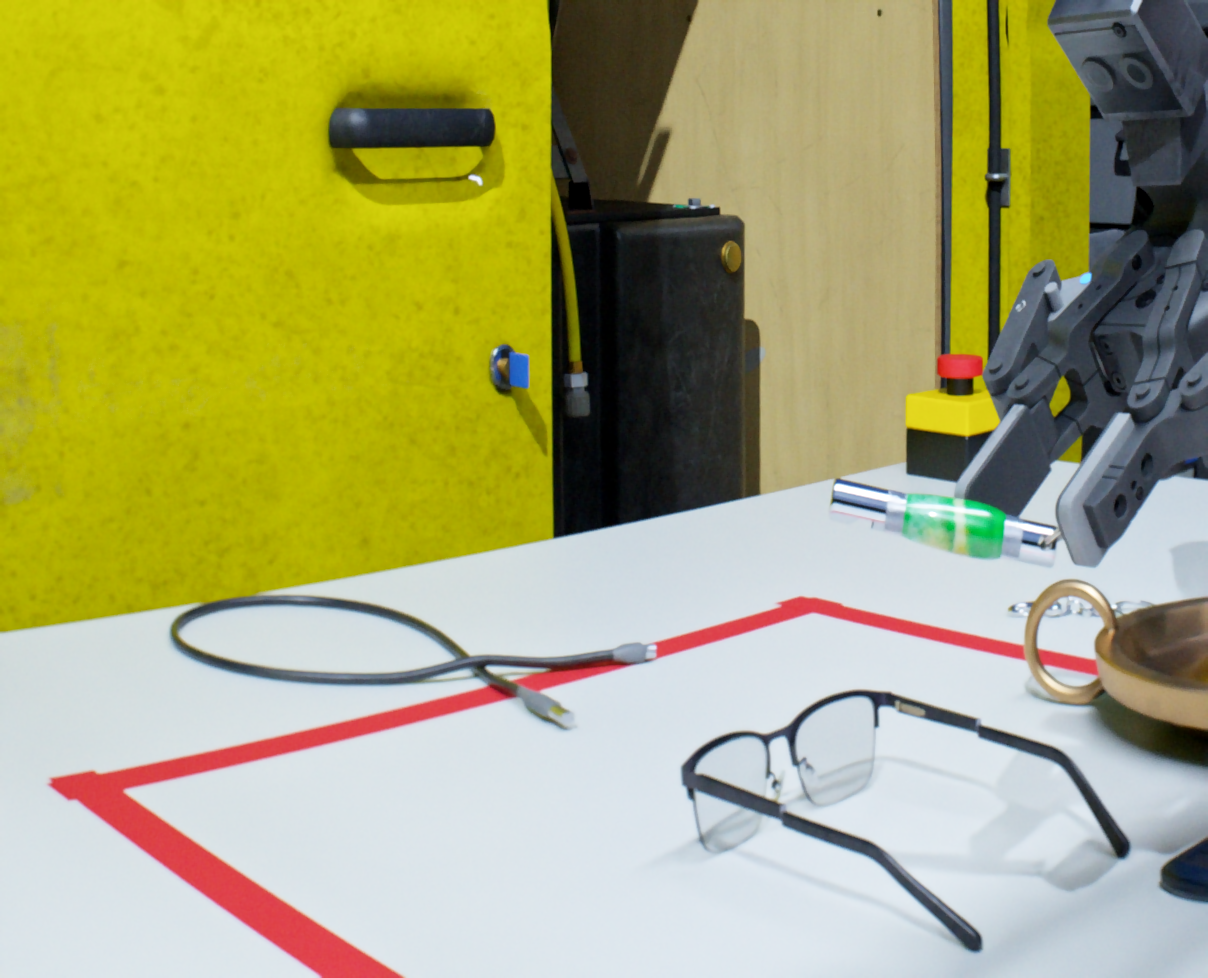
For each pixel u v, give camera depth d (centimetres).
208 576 148.7
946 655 108.9
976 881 75.9
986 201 256.2
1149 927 70.5
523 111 175.6
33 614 136.0
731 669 106.1
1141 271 66.7
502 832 80.3
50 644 102.0
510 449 173.9
